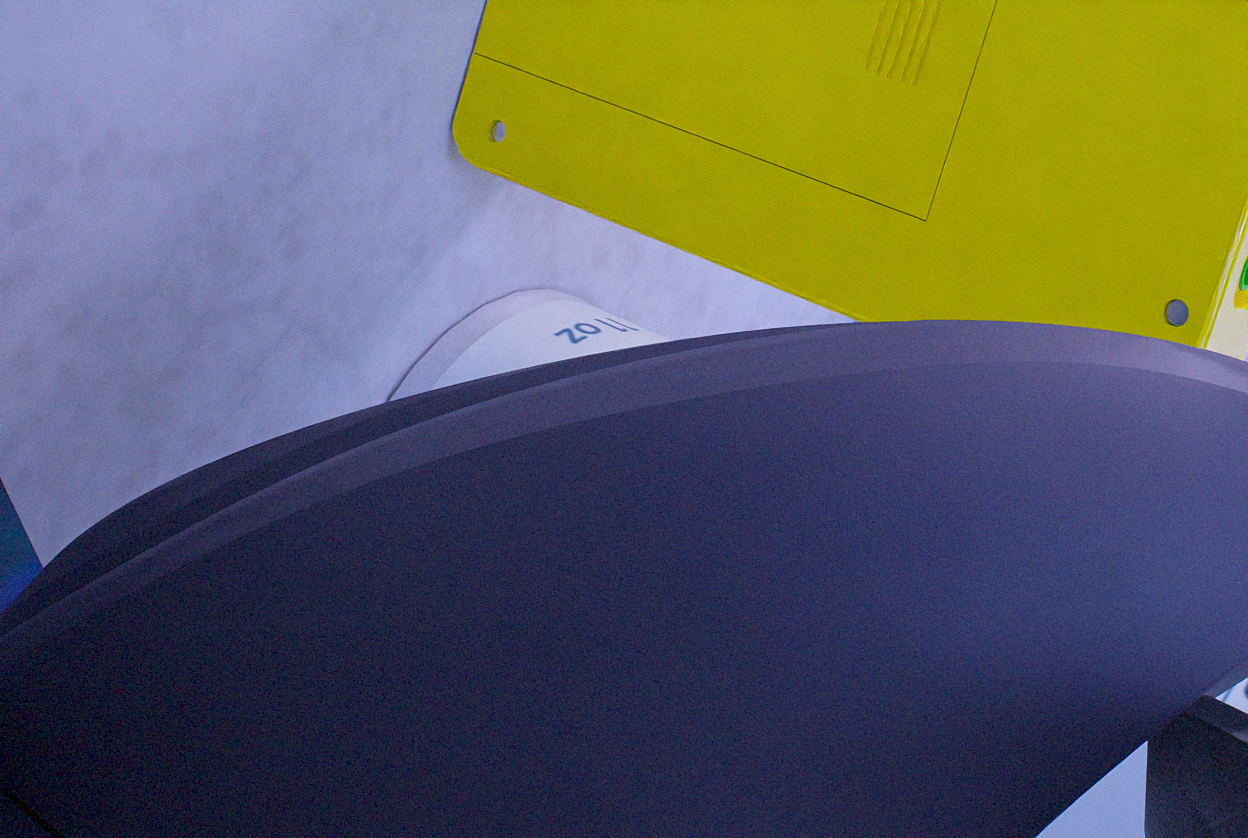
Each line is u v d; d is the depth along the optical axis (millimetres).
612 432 122
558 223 321
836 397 123
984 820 120
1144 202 242
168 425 260
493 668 117
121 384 250
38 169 228
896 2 257
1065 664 122
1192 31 239
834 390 123
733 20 267
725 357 126
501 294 314
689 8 271
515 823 114
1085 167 245
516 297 313
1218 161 238
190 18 240
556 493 121
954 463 122
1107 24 244
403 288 292
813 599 118
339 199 274
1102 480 124
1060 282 246
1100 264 244
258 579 124
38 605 137
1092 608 123
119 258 243
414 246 291
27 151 226
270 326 270
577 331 306
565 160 279
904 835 118
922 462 121
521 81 283
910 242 255
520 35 283
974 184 251
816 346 126
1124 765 245
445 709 117
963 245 252
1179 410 128
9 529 240
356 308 284
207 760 120
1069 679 122
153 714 123
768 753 115
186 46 241
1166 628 125
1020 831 122
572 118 279
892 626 118
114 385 249
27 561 245
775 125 264
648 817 113
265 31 251
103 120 234
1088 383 127
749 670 116
